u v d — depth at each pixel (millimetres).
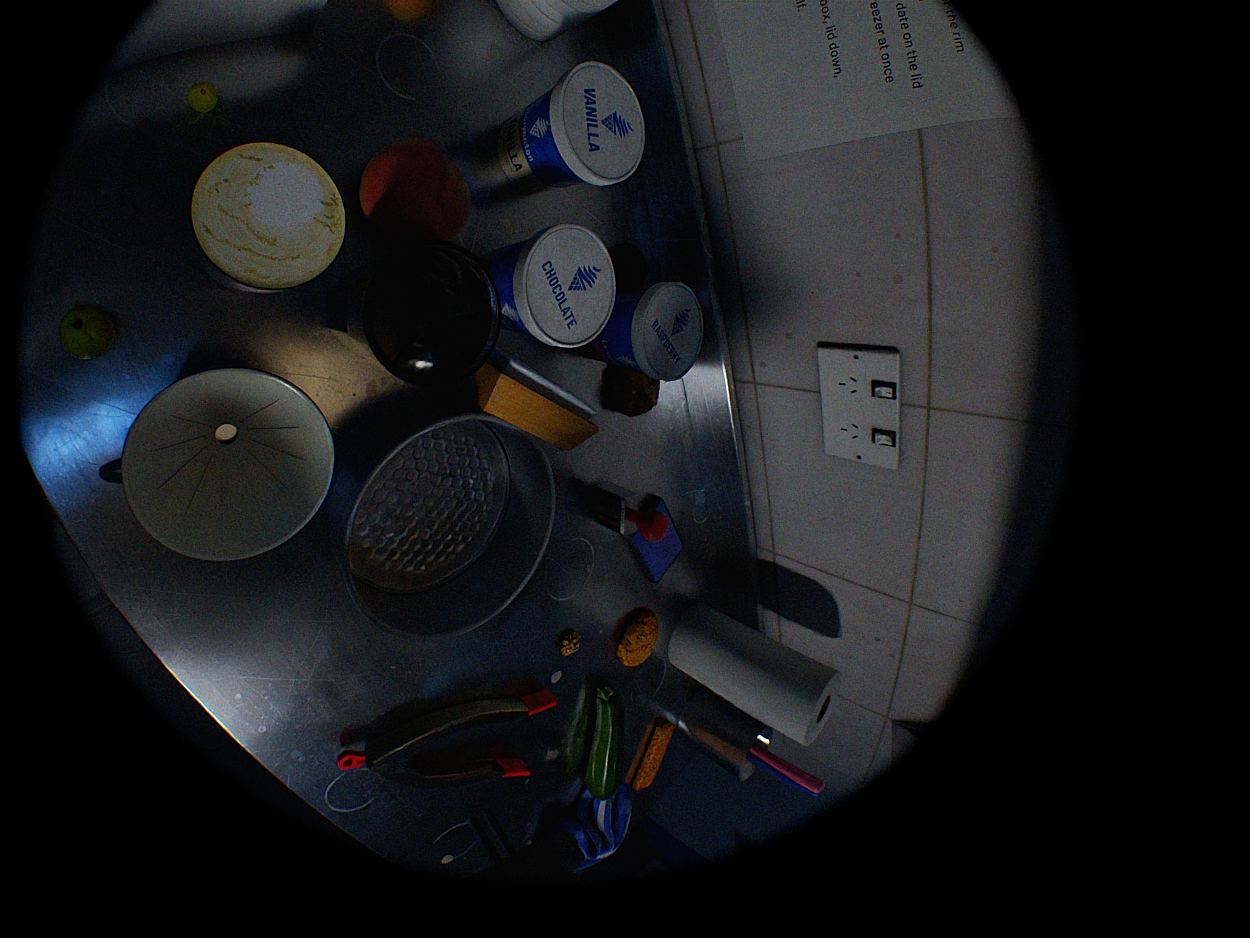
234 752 1072
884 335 451
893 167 383
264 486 290
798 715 533
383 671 407
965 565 465
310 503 279
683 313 461
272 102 313
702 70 474
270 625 342
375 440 360
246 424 306
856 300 459
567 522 535
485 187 430
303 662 360
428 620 377
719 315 567
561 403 396
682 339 464
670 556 650
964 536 456
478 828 349
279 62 311
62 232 241
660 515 490
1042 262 317
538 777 550
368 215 332
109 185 256
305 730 362
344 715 384
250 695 333
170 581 296
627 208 549
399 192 311
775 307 532
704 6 440
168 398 228
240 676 328
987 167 325
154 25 220
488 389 359
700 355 606
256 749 334
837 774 789
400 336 269
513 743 516
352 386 371
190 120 282
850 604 618
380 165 313
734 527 693
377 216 324
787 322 529
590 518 559
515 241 456
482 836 341
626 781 679
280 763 347
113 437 271
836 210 437
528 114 388
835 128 405
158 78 264
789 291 511
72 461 255
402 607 384
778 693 562
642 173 553
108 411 269
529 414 378
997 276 352
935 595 508
